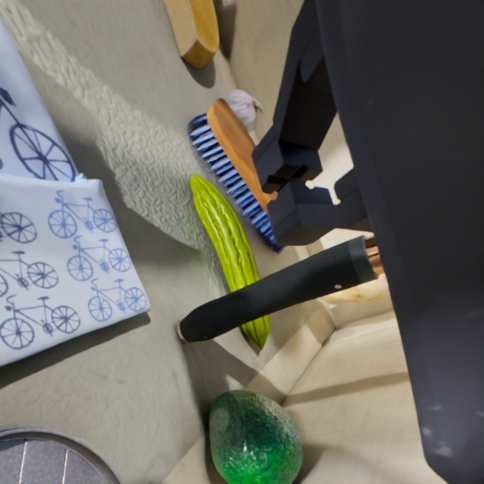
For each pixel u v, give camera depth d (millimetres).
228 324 263
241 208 399
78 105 220
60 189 185
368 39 58
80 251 201
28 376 182
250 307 246
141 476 244
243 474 242
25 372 180
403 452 249
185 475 282
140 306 239
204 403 310
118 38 260
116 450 229
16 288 165
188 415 291
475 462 70
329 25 63
